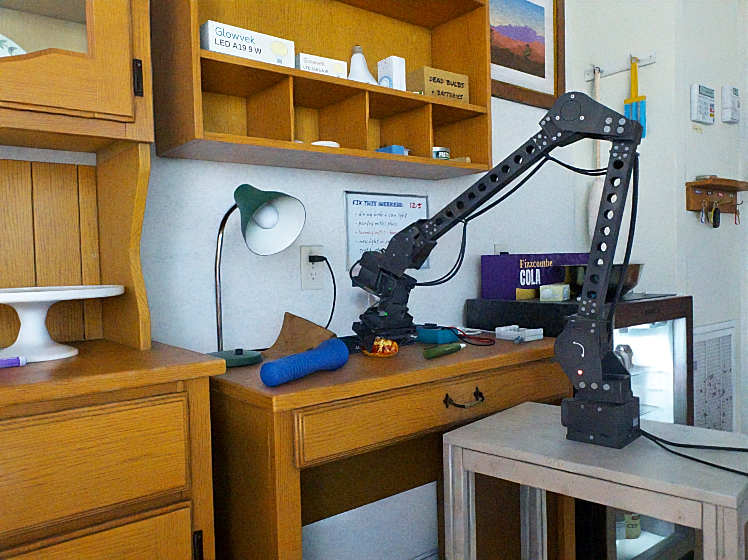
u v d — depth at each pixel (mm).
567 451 949
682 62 2009
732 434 1014
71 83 903
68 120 919
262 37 1264
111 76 938
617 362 1036
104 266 1196
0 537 756
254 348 1460
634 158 989
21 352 948
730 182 2052
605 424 964
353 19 1614
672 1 1971
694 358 2067
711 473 838
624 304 1536
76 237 1192
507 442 1003
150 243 1303
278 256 1499
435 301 1837
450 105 1547
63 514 792
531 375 1333
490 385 1248
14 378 803
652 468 864
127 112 953
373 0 1580
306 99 1447
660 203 2028
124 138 971
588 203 2164
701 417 2086
